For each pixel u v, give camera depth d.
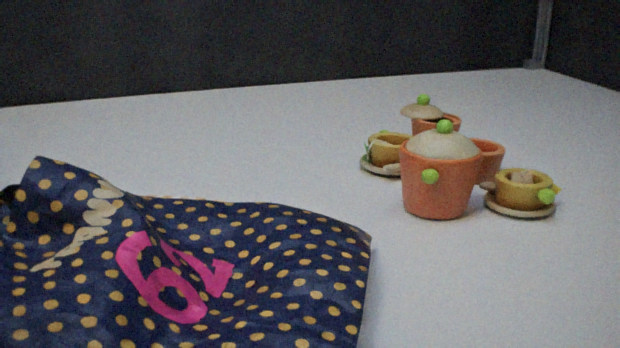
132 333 0.387
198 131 0.886
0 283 0.405
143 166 0.763
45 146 0.819
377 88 1.123
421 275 0.546
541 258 0.575
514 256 0.579
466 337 0.464
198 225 0.550
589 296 0.516
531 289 0.526
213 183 0.720
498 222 0.643
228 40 1.080
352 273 0.478
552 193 0.628
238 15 1.072
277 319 0.422
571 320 0.484
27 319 0.379
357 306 0.445
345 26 1.144
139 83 1.053
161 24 1.033
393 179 0.742
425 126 0.799
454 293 0.520
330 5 1.119
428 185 0.624
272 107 1.001
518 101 1.071
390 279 0.539
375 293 0.519
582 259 0.574
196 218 0.559
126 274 0.420
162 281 0.444
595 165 0.799
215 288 0.480
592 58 1.209
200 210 0.571
